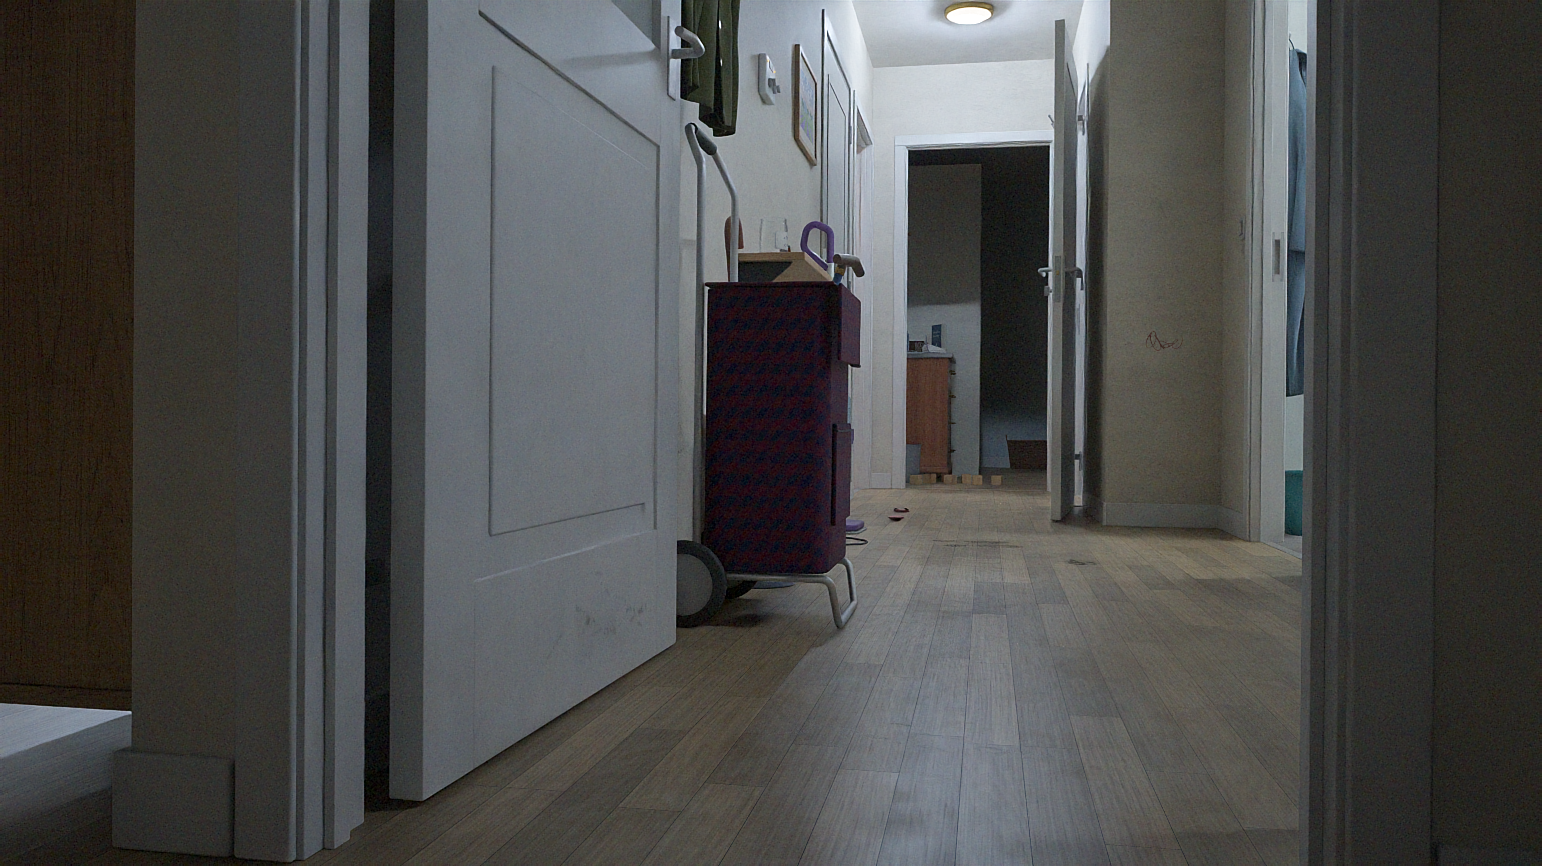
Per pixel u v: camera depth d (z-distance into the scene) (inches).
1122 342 175.52
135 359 41.82
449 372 47.80
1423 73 33.36
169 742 41.60
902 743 56.07
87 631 46.28
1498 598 33.45
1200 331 173.41
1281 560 132.61
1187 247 173.73
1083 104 230.11
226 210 41.11
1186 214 173.74
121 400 45.97
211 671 41.27
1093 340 198.49
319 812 41.48
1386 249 33.55
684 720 60.02
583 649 62.59
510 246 53.50
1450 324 33.67
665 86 75.76
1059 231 181.36
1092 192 202.81
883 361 268.05
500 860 40.81
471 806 46.46
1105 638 83.79
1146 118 174.78
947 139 264.71
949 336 330.59
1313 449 35.49
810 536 85.61
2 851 41.22
